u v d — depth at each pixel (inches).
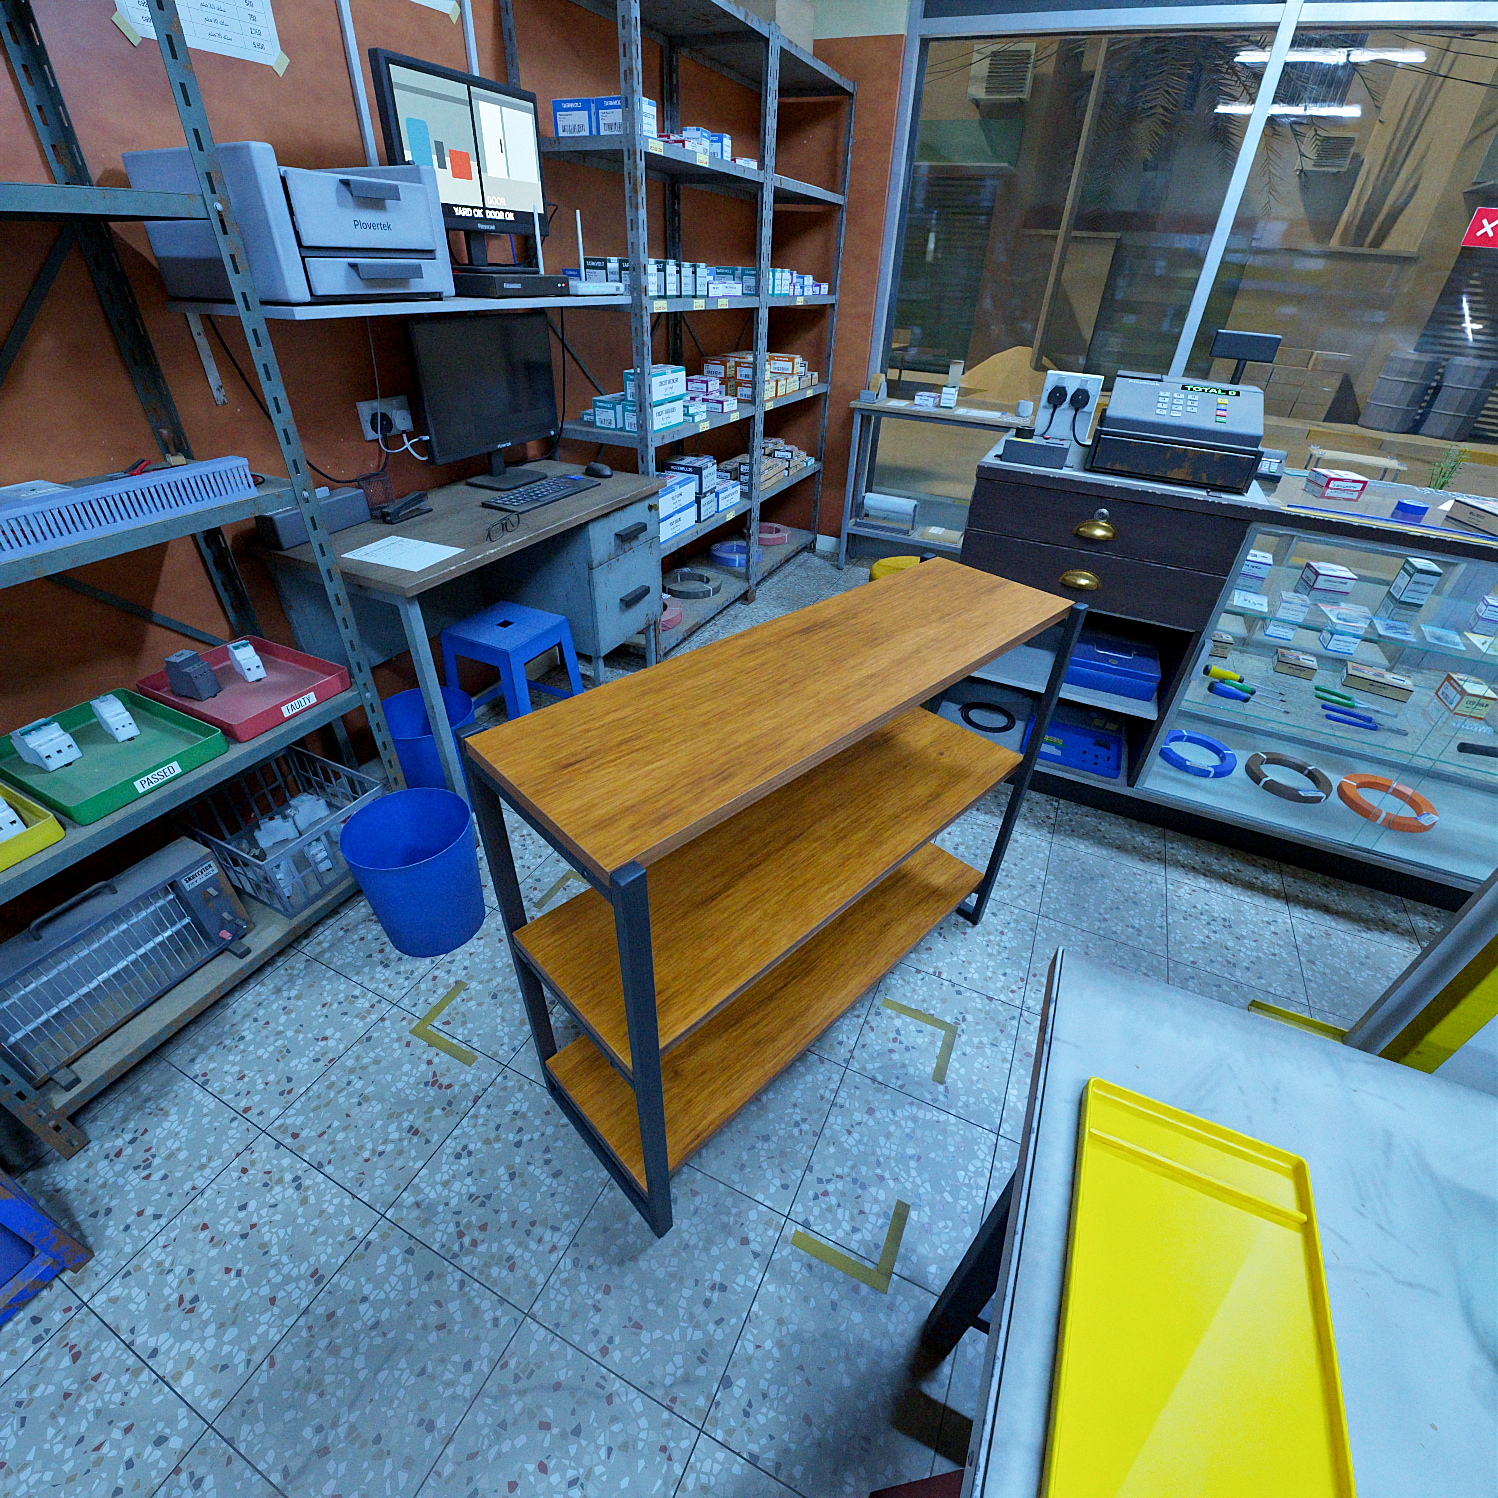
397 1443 35.24
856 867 45.12
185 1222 42.99
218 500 43.66
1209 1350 14.46
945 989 60.24
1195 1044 20.78
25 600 47.30
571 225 82.86
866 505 137.13
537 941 39.21
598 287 68.93
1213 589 63.38
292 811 65.95
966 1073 53.91
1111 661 74.57
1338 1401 13.45
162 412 51.23
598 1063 47.54
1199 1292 15.35
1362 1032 28.82
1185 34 94.96
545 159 76.54
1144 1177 17.40
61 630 49.67
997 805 81.45
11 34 38.57
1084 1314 14.97
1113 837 77.58
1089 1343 14.54
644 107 68.71
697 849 45.90
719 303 89.31
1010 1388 14.03
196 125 36.52
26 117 40.30
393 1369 37.75
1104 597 67.87
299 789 71.41
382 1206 44.50
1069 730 85.92
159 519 40.99
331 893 60.55
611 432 86.24
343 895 61.28
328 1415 35.96
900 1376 38.54
